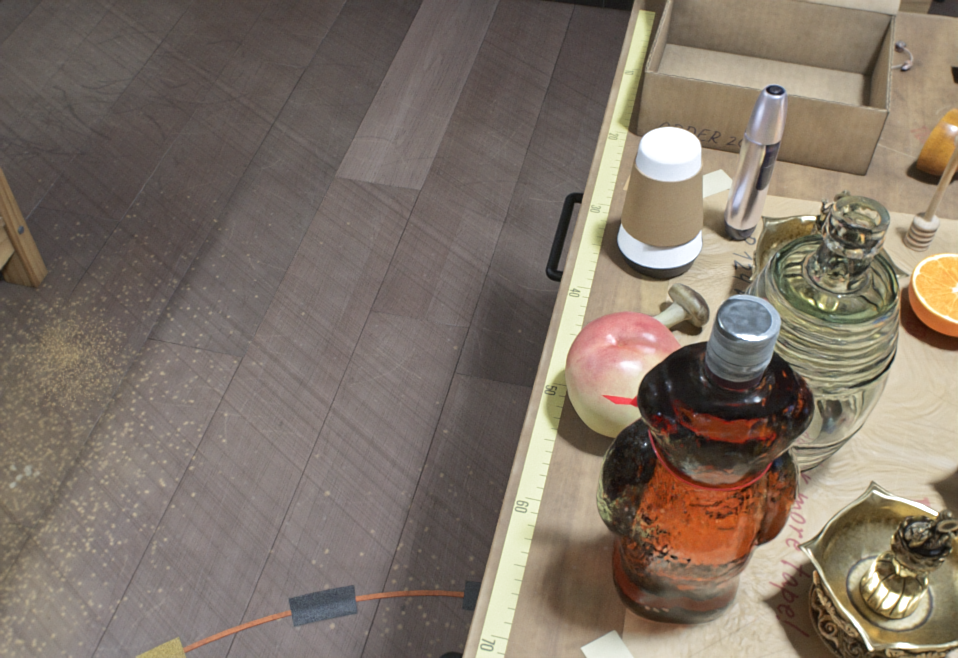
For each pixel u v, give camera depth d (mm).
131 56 2501
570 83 2415
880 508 616
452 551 1621
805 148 884
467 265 2030
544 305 1959
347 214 2128
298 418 1791
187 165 2234
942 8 2608
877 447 705
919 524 558
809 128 868
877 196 872
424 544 1629
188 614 1555
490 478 1708
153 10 2631
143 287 1999
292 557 1616
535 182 2189
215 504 1680
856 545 620
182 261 2044
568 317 785
